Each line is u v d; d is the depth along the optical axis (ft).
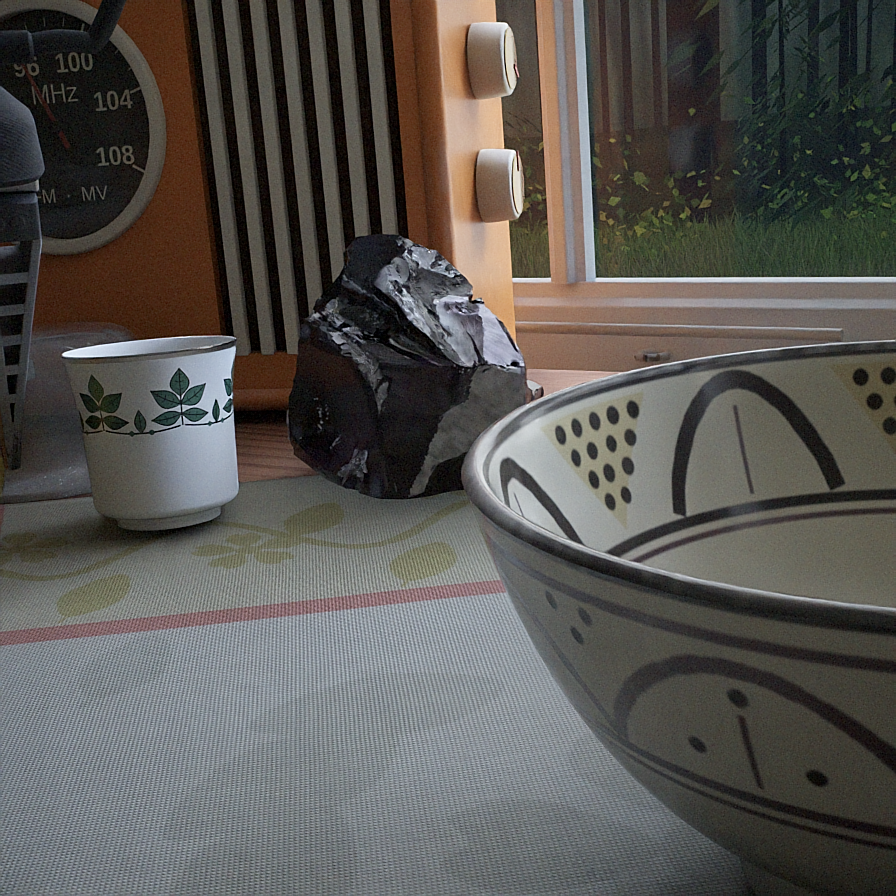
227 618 1.213
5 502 1.672
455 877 0.777
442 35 1.782
